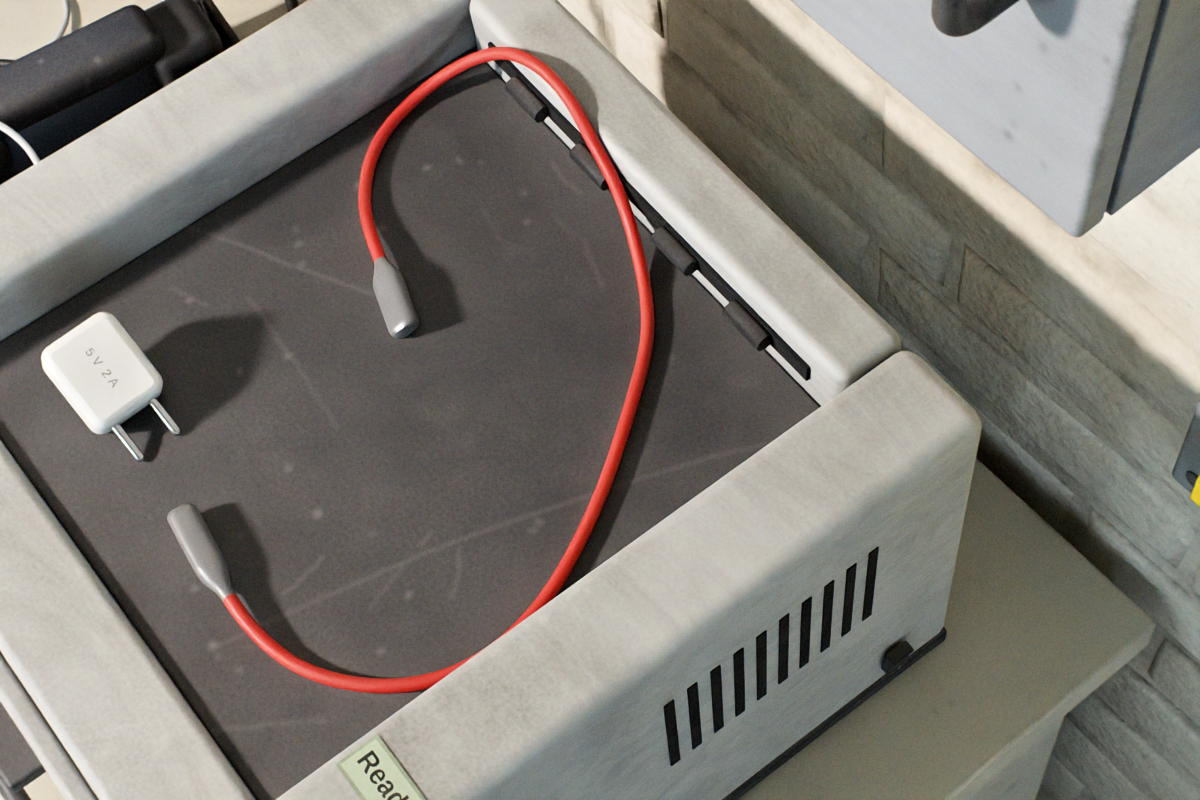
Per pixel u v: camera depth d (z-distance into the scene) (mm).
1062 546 1046
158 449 884
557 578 832
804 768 998
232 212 943
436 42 962
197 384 899
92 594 845
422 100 962
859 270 1099
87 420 869
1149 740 1174
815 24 972
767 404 871
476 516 856
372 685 815
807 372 856
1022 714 1003
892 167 990
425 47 960
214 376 900
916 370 834
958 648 1023
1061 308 941
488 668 783
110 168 917
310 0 959
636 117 909
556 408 878
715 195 885
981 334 1028
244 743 814
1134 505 1002
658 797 900
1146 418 942
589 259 915
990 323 1008
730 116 1113
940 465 822
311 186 947
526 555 845
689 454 862
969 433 821
